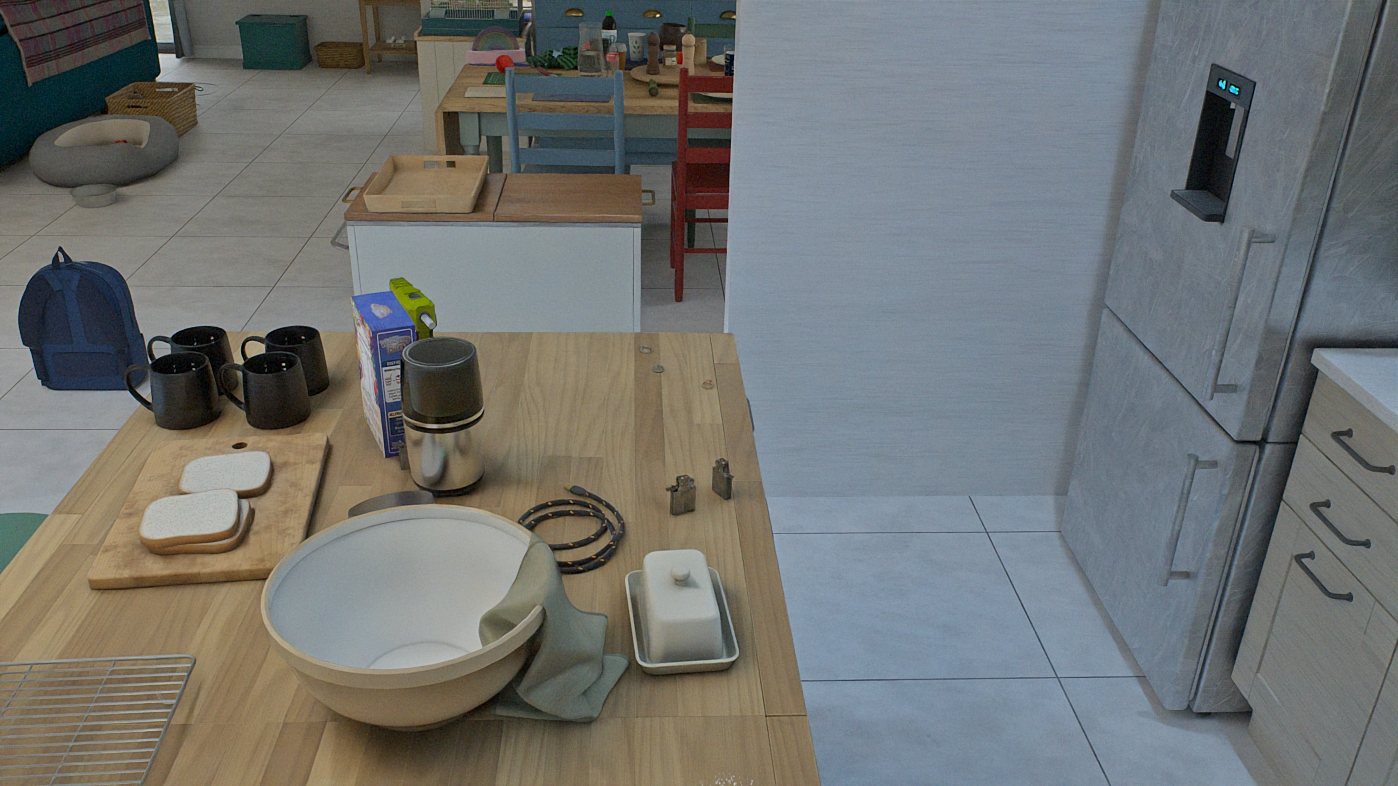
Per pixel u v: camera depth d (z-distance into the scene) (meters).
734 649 1.303
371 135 6.848
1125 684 2.672
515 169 4.341
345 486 1.627
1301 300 2.129
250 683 1.262
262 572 1.424
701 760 1.176
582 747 1.188
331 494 1.607
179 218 5.436
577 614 1.322
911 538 3.188
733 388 1.929
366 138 6.785
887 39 2.808
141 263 4.907
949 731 2.522
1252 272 2.176
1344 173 2.011
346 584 1.296
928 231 3.028
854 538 3.181
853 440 3.293
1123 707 2.603
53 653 1.298
